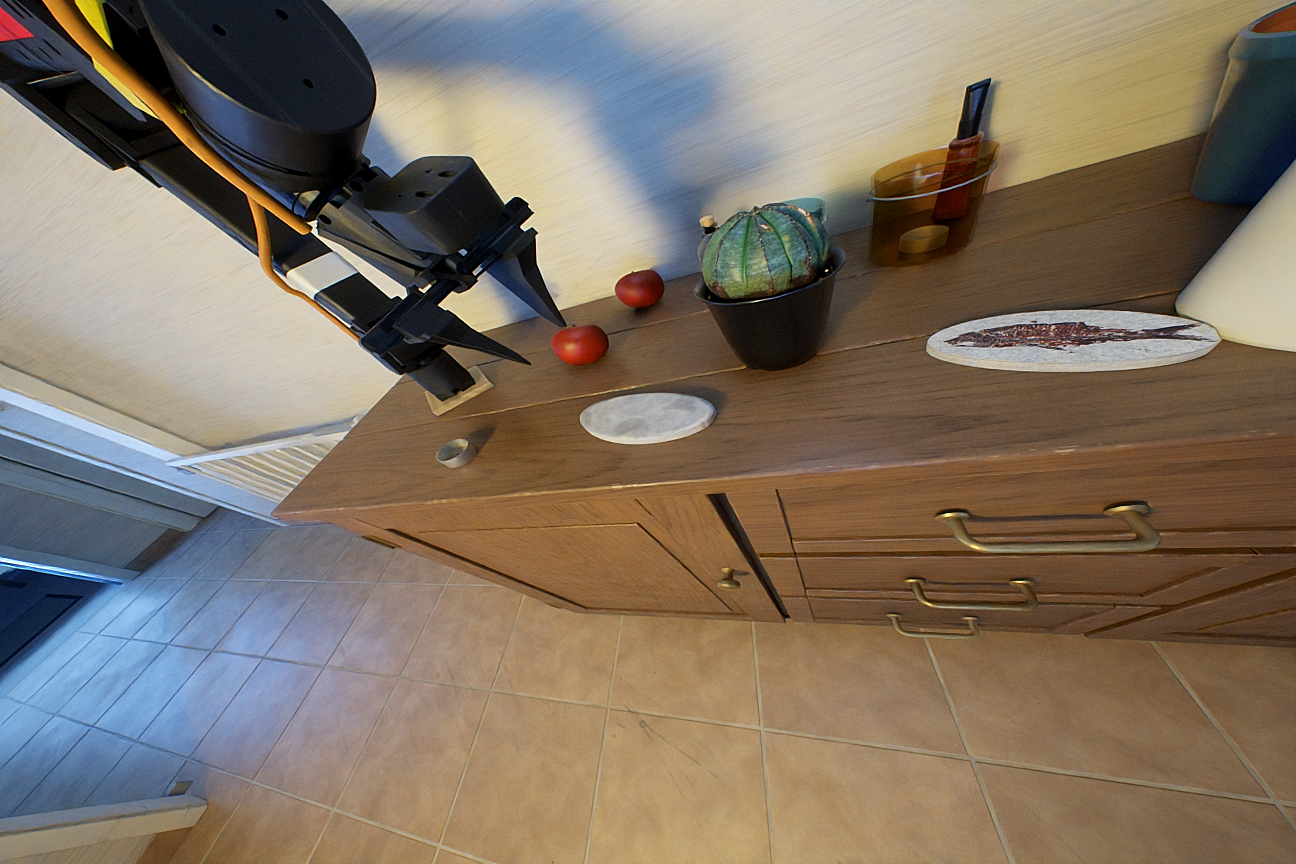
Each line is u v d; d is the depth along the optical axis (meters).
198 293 0.714
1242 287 0.207
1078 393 0.230
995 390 0.250
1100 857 0.553
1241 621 0.492
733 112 0.416
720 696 0.845
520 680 1.019
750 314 0.281
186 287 0.704
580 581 0.677
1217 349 0.220
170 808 1.005
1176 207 0.318
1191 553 0.335
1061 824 0.584
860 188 0.465
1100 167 0.402
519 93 0.420
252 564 1.865
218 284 0.691
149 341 0.848
